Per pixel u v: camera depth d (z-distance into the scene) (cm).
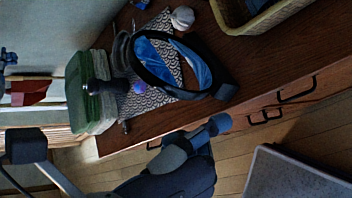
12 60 78.6
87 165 340.6
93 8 83.1
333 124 113.3
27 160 14.4
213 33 57.0
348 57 36.0
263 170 122.7
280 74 45.4
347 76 68.0
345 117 108.6
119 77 82.6
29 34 85.1
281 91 58.4
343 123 109.3
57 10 77.9
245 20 49.4
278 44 45.4
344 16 35.7
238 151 157.1
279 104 84.6
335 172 99.9
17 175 435.1
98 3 81.3
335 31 37.1
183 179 21.0
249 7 44.3
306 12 40.8
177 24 59.4
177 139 23.3
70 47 103.3
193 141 23.3
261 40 48.1
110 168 286.4
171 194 20.3
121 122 87.6
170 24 67.1
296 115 128.7
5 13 69.3
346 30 35.7
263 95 48.6
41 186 456.7
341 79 70.3
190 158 22.5
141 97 77.7
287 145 132.5
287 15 41.7
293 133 130.0
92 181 331.1
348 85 89.9
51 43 95.8
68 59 112.8
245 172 153.1
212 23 57.1
